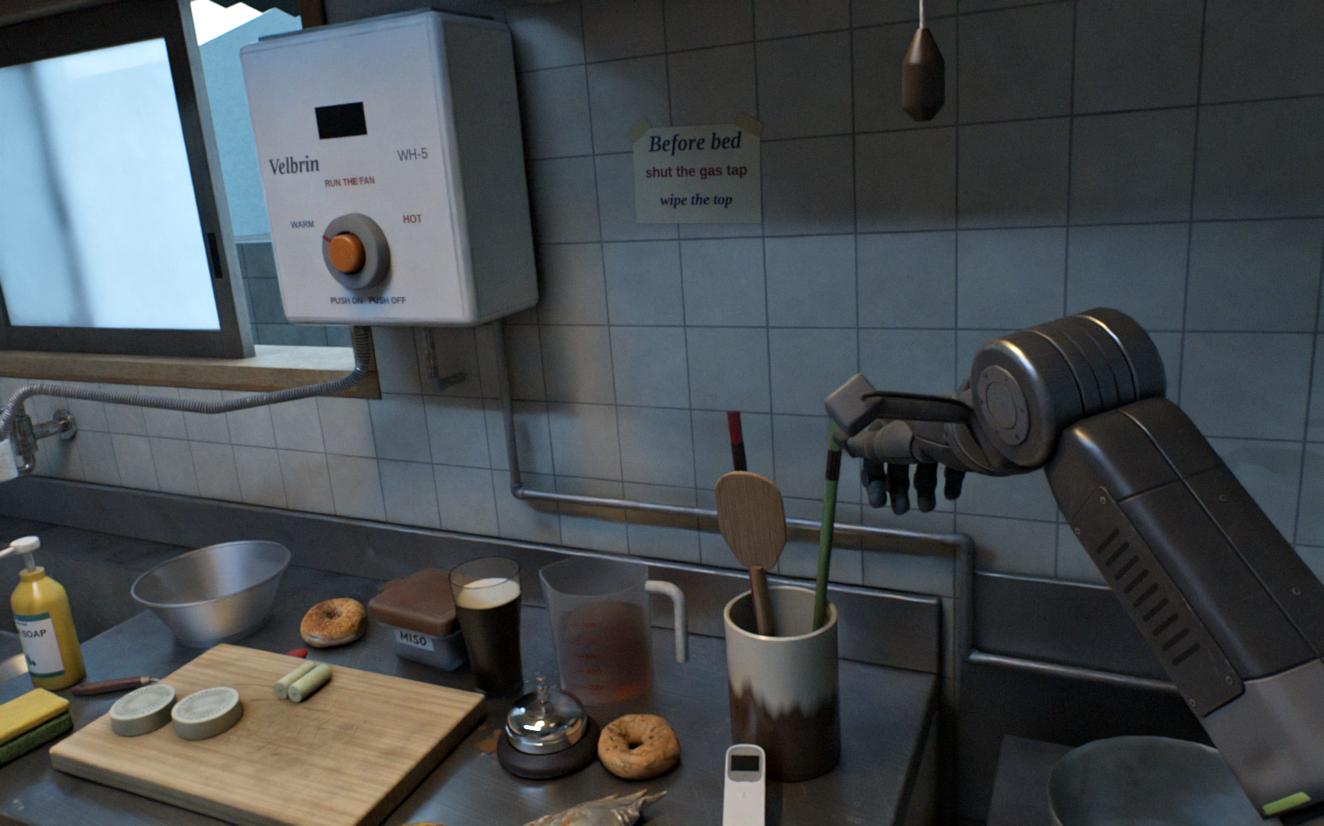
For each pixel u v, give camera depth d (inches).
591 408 47.32
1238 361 34.27
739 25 39.18
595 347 46.30
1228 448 35.13
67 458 68.75
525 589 51.58
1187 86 32.84
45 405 68.27
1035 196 35.86
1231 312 33.97
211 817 36.44
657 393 45.41
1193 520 15.65
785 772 35.67
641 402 45.93
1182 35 32.53
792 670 34.57
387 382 52.97
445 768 38.29
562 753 37.34
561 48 43.03
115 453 66.00
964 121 36.30
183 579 53.76
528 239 44.86
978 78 35.70
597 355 46.36
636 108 42.15
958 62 35.87
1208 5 31.99
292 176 43.68
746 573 45.40
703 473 45.40
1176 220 34.01
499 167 42.50
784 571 44.80
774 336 42.00
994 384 18.41
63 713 42.90
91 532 68.60
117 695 45.90
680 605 41.42
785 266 40.95
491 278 42.25
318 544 58.16
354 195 42.34
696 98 40.80
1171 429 16.67
